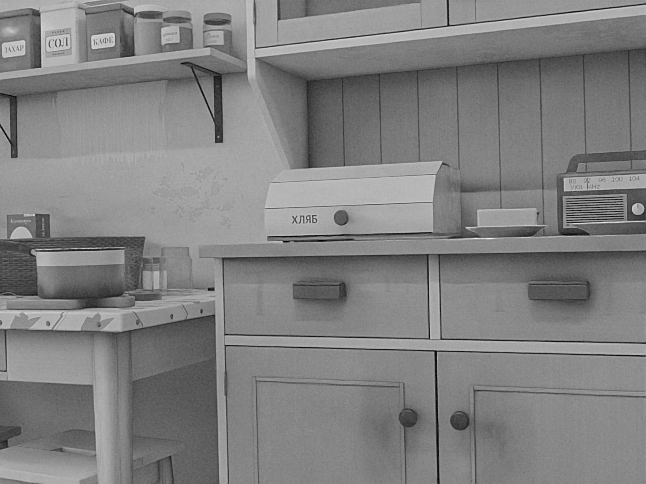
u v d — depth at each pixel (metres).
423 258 1.425
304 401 1.507
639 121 1.709
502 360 1.379
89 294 1.496
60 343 1.501
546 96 1.775
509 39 1.604
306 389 1.505
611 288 1.317
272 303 1.528
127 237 2.025
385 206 1.576
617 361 1.314
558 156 1.767
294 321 1.512
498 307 1.381
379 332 1.455
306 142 1.963
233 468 1.560
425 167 1.612
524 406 1.367
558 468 1.348
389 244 1.412
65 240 1.895
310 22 1.668
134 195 2.174
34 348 1.522
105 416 1.461
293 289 1.484
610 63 1.728
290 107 1.879
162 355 1.602
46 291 1.502
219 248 1.528
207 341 1.766
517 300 1.369
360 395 1.468
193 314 1.611
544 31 1.546
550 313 1.351
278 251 1.486
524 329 1.366
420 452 1.430
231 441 1.560
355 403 1.472
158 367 1.588
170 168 2.135
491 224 1.444
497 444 1.383
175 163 2.129
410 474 1.437
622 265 1.310
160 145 2.144
